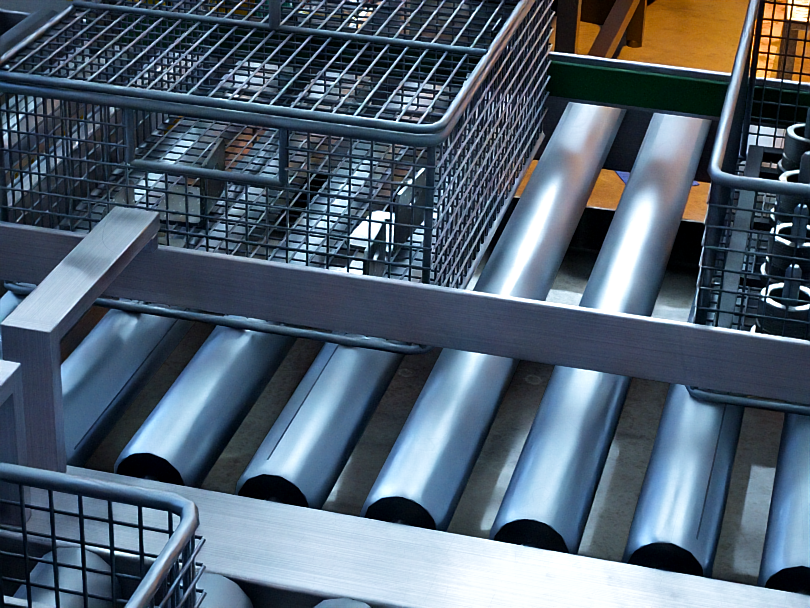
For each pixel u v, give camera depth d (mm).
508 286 1280
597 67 1503
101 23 1351
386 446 1460
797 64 5222
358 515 1374
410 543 1024
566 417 1126
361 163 1436
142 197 1366
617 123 1604
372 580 993
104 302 1227
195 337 1606
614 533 1365
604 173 4492
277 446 1087
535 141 1484
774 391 1106
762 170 1431
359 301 1151
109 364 1172
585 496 1076
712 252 1107
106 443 1450
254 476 1069
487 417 1155
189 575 765
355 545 1021
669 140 1521
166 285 1181
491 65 1236
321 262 1284
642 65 1497
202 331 1616
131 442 1096
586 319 1117
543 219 1379
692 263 1761
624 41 5341
